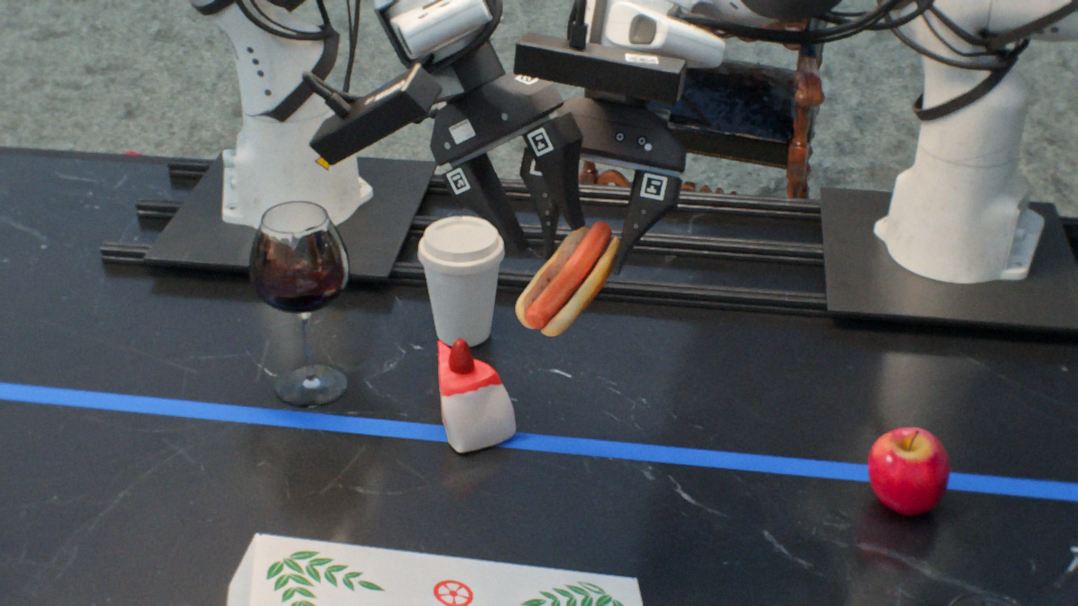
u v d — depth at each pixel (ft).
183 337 5.095
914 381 4.879
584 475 4.444
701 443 4.583
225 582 4.031
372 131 3.396
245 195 5.560
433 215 5.872
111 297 5.323
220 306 5.272
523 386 4.848
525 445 4.571
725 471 4.463
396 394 4.806
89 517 4.264
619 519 4.268
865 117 13.738
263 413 4.711
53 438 4.591
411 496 4.355
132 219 5.837
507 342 5.076
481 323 4.995
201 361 4.967
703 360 4.984
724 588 4.018
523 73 3.416
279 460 4.501
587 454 4.532
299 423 4.665
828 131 13.466
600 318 5.212
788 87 10.718
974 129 4.988
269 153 5.434
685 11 3.694
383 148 13.120
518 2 16.367
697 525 4.246
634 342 5.078
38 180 6.131
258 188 5.521
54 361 4.964
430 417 4.697
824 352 5.028
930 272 5.284
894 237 5.427
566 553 4.140
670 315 5.230
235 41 5.213
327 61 5.320
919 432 4.248
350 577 3.554
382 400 4.776
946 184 5.135
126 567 4.080
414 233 5.709
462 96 3.642
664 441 4.592
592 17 3.659
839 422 4.680
